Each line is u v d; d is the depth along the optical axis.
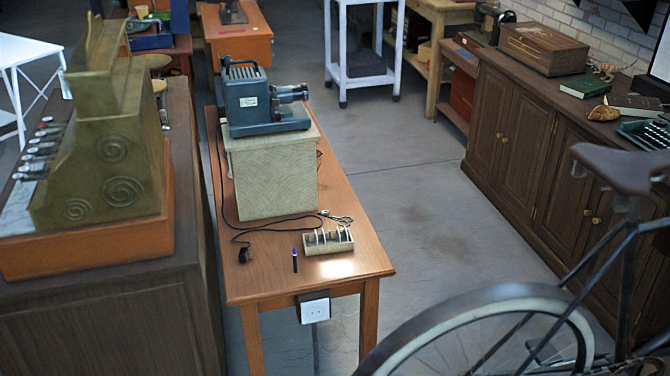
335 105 4.298
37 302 1.321
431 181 3.312
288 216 1.788
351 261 1.591
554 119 2.434
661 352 2.184
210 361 1.589
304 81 4.744
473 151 3.269
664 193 1.889
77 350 1.434
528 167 2.704
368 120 4.058
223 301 2.446
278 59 5.243
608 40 2.770
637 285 2.080
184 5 3.312
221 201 1.866
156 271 1.334
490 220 2.963
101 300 1.364
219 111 2.175
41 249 1.268
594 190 2.245
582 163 1.080
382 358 1.184
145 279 1.369
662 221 1.194
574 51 2.584
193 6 7.027
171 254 1.373
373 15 4.971
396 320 2.341
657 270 1.972
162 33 3.385
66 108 2.160
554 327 1.244
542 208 2.634
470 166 3.317
